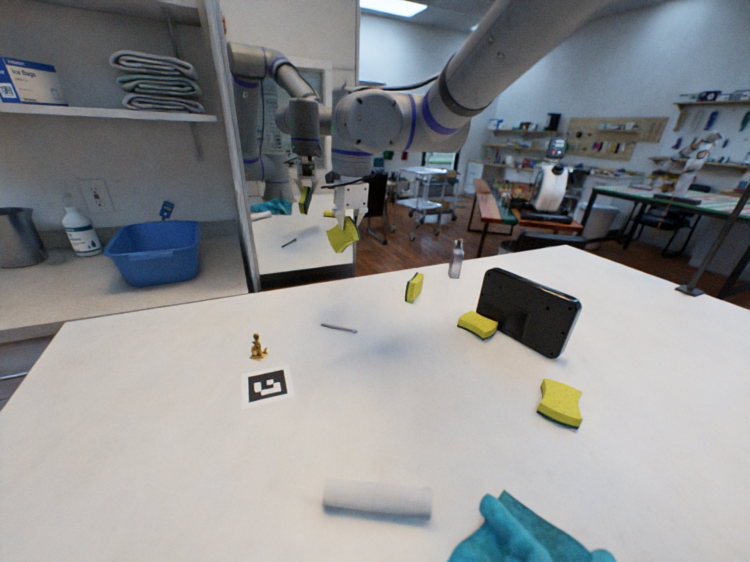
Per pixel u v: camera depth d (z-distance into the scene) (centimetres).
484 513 40.5
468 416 57.8
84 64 104.4
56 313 84.5
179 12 97.1
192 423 53.9
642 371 71.3
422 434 54.0
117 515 41.1
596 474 49.0
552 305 69.6
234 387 61.5
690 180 285.1
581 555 36.2
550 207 249.9
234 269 114.3
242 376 64.2
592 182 476.6
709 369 73.0
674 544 41.1
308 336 77.3
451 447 52.0
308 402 59.0
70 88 105.5
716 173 395.1
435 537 40.5
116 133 115.2
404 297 97.2
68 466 46.5
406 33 548.4
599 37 487.9
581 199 495.4
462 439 53.5
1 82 85.9
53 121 107.3
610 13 462.4
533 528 41.4
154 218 131.9
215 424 53.9
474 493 45.6
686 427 57.9
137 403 57.1
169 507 42.2
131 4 92.4
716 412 61.5
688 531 42.5
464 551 38.4
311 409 57.6
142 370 64.5
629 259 404.0
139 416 54.7
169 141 122.5
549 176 242.5
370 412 57.6
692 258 392.0
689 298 105.6
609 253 421.4
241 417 55.4
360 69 544.0
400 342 76.8
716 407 62.6
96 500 42.6
